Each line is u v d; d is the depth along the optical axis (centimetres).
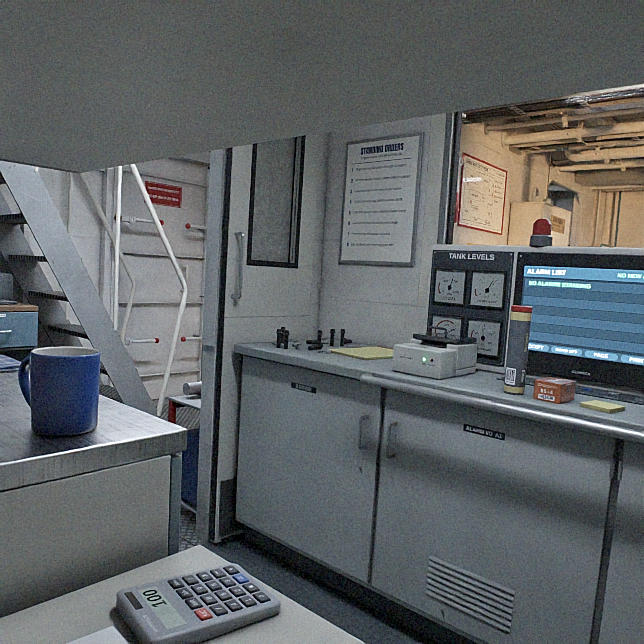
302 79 22.7
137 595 57.0
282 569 209.2
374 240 238.0
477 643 161.9
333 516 188.7
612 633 130.7
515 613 146.8
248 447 216.8
